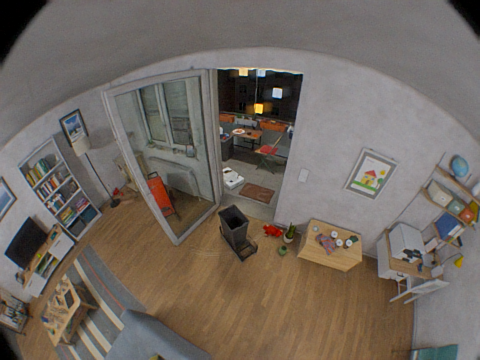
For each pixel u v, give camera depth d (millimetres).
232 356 1196
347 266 1786
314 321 1478
